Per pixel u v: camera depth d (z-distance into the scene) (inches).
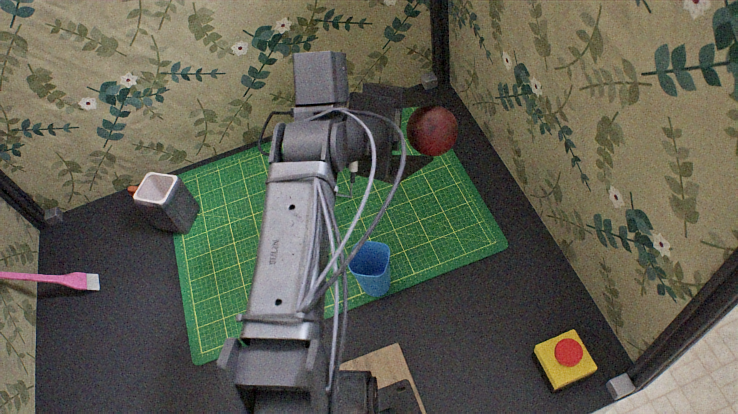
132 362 35.76
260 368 16.23
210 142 44.65
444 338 33.95
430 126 27.79
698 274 22.41
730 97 17.30
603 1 22.21
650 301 27.15
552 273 35.48
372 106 25.84
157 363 35.50
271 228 18.36
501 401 31.20
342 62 22.89
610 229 28.79
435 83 46.75
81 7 32.02
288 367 16.13
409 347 33.92
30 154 39.01
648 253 25.84
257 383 15.99
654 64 20.56
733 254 18.22
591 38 24.13
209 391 33.91
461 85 44.48
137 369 35.42
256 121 44.63
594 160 27.91
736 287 18.60
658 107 21.29
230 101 42.06
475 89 41.60
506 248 36.99
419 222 39.11
